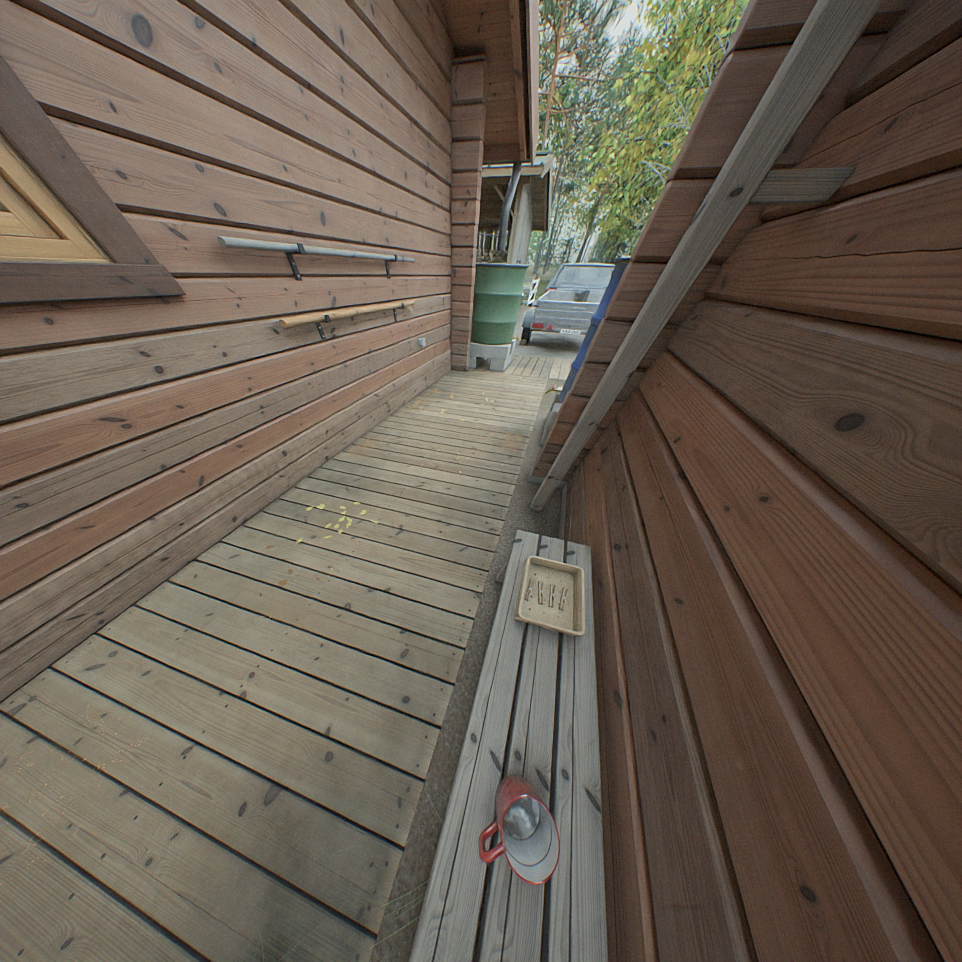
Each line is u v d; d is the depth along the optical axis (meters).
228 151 0.812
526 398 2.670
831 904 0.190
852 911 0.181
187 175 0.750
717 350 0.546
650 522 0.570
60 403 0.676
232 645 0.877
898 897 0.172
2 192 0.539
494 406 2.490
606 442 1.050
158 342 0.806
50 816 0.596
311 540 1.216
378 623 0.939
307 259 1.154
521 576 0.706
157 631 0.900
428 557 1.160
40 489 0.690
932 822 0.165
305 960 0.480
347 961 0.480
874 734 0.197
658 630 0.441
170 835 0.580
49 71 0.532
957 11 0.315
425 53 1.381
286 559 1.134
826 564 0.258
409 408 2.403
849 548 0.245
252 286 0.991
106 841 0.572
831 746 0.215
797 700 0.252
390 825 0.598
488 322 2.918
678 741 0.342
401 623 0.941
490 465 1.726
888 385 0.258
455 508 1.404
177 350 0.852
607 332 0.826
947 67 0.304
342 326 1.461
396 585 1.053
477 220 2.169
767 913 0.218
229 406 1.061
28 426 0.643
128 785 0.635
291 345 1.216
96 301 0.676
